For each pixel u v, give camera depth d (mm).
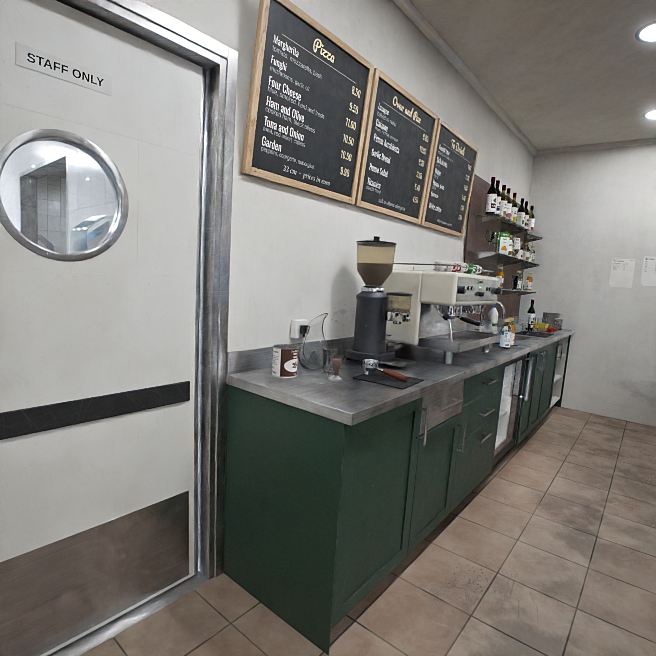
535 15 2268
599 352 4361
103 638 1381
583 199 4358
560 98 3269
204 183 1542
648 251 4021
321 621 1398
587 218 4348
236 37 1481
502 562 1927
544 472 2930
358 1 1975
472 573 1843
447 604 1651
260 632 1468
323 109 1808
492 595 1709
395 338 2256
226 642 1415
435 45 2584
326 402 1344
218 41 1427
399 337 2239
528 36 2476
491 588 1751
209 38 1386
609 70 2769
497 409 2581
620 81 2901
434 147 2606
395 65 2289
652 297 4026
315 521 1384
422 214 2692
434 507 1986
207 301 1576
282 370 1629
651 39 2358
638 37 2343
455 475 2134
